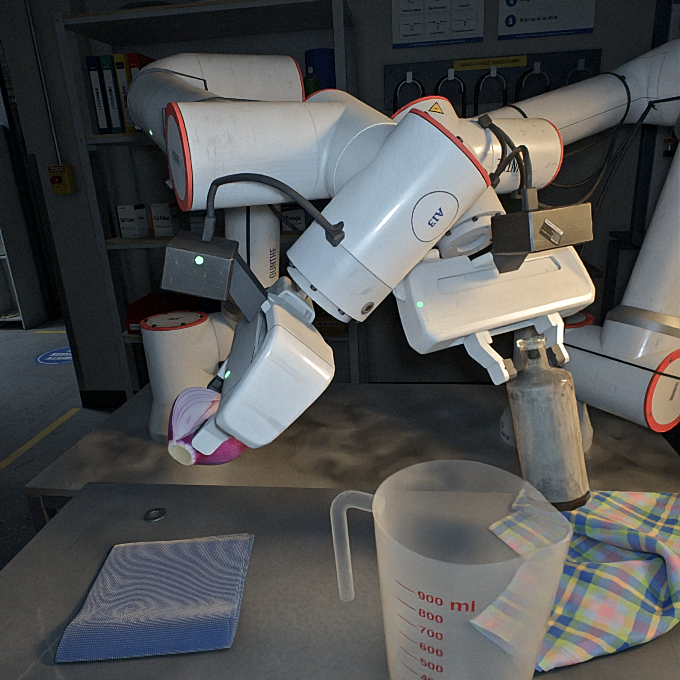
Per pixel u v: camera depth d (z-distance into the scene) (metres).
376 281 0.385
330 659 0.416
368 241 0.372
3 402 3.122
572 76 2.286
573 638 0.409
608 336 0.750
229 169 0.398
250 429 0.343
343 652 0.421
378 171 0.371
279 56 0.774
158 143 0.540
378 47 2.351
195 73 0.707
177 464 0.902
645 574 0.453
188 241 0.389
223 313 0.974
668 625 0.414
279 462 0.891
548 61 2.280
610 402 0.744
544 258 0.528
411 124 0.368
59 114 2.498
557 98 0.722
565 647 0.402
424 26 2.301
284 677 0.403
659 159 2.090
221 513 0.597
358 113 0.427
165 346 0.921
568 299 0.513
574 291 0.520
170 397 0.952
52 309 4.828
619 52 2.248
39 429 2.765
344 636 0.435
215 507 0.608
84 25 2.080
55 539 0.570
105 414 2.895
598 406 0.777
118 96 2.204
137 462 0.915
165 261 0.367
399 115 0.535
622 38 2.231
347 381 2.869
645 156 2.101
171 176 0.450
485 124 0.539
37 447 2.583
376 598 0.471
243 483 0.838
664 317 0.709
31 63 2.440
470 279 0.490
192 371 0.947
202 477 0.860
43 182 2.612
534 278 0.511
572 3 2.210
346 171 0.401
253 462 0.895
